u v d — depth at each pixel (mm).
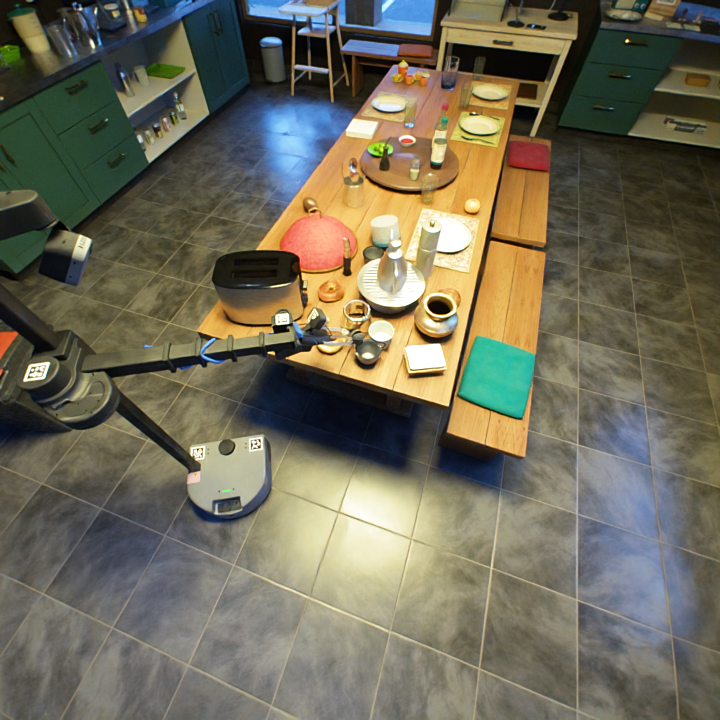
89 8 2818
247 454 1654
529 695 1325
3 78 2206
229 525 1637
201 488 1571
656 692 1330
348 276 1450
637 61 2989
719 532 1625
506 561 1560
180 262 2583
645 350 2169
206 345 879
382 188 1787
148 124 3474
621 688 1337
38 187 2365
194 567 1545
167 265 2566
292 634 1421
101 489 1722
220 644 1403
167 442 1331
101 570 1539
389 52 3694
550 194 3046
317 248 1427
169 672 1358
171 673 1357
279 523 1643
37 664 1370
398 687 1336
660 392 2013
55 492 1714
